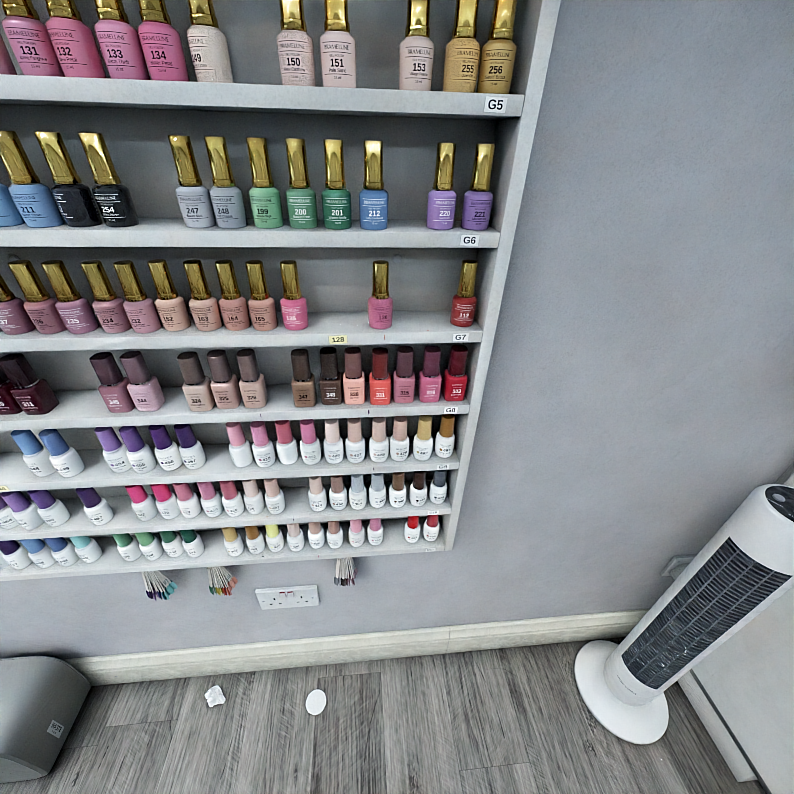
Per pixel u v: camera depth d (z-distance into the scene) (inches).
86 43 11.76
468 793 35.94
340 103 12.65
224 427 23.57
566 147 16.52
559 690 42.90
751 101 16.14
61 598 33.08
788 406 27.20
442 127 15.57
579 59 14.81
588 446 27.77
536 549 35.34
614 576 39.78
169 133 14.89
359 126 15.30
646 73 15.26
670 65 15.18
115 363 18.57
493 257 16.47
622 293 20.83
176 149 13.53
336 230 15.14
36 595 32.49
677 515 34.13
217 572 30.19
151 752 37.83
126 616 35.77
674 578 39.02
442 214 15.32
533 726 40.20
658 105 15.92
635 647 36.88
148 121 14.62
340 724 39.97
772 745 33.32
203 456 22.42
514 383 23.79
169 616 36.46
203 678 43.09
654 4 14.08
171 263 17.70
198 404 19.38
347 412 20.27
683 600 31.09
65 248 16.93
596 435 27.17
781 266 20.74
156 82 11.94
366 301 19.63
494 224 16.23
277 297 19.09
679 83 15.55
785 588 25.59
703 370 24.54
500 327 21.39
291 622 39.34
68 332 17.00
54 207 14.39
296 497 26.40
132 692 41.87
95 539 28.31
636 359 23.55
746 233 19.48
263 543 27.60
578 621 44.53
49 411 19.29
